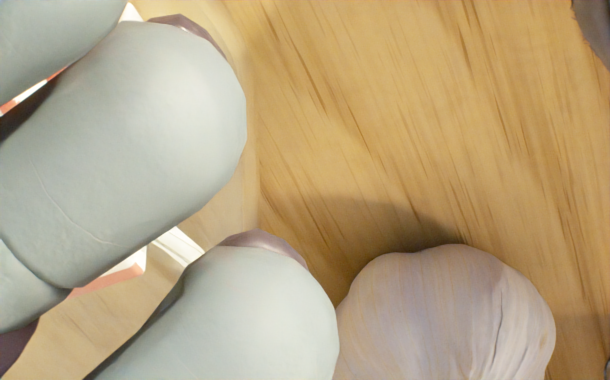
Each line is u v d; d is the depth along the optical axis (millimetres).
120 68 68
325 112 206
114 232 70
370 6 187
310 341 72
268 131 209
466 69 199
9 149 69
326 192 223
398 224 232
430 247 238
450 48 195
